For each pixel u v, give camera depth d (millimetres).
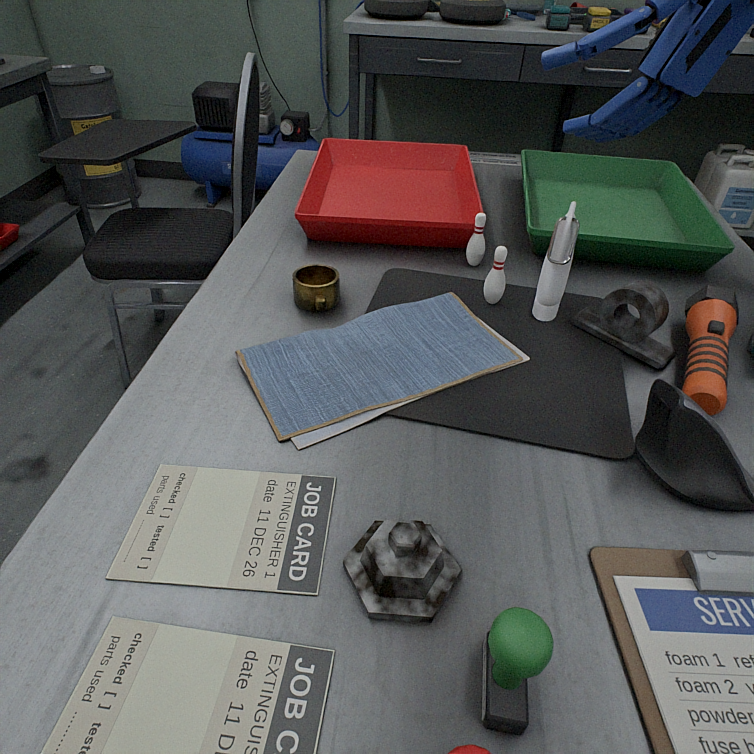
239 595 386
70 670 346
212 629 368
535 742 324
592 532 436
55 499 444
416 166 1043
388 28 2121
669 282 747
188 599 383
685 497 459
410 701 338
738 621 378
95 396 1795
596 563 410
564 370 588
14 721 324
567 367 592
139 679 341
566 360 601
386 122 2917
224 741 317
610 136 594
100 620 370
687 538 435
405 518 440
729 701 339
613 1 2495
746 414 548
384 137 2964
